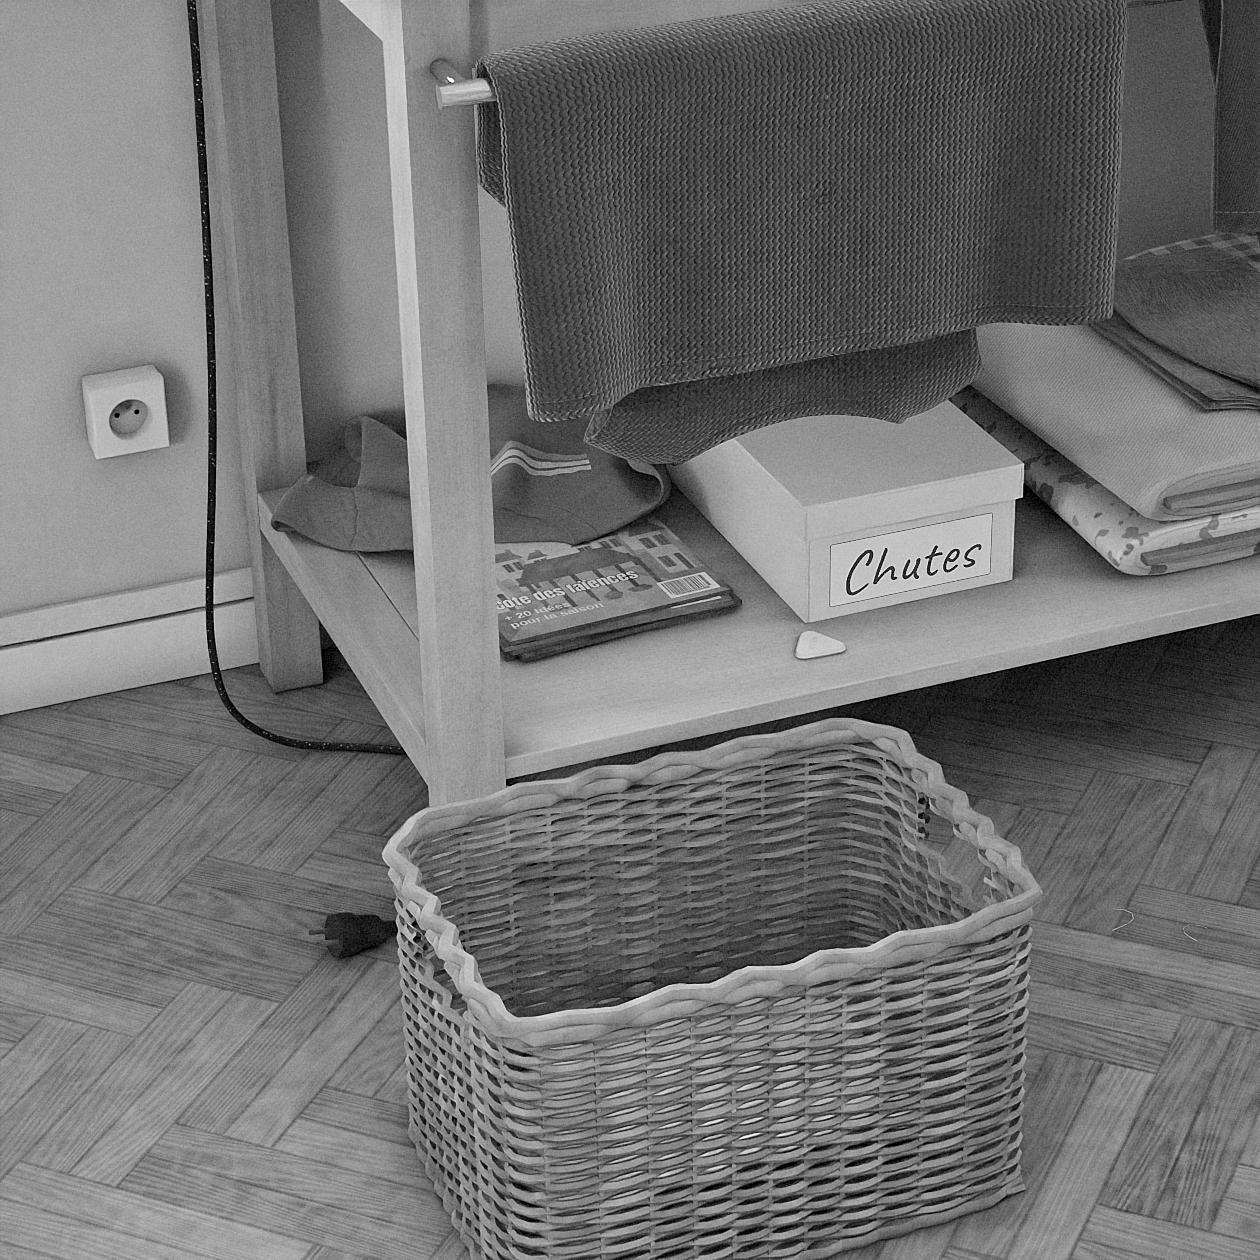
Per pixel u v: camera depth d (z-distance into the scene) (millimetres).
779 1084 2211
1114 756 2915
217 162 2831
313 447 3033
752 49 2205
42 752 2964
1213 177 2390
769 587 2755
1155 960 2623
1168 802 2842
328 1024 2569
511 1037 2122
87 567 3000
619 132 2192
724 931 2501
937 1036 2240
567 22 2255
